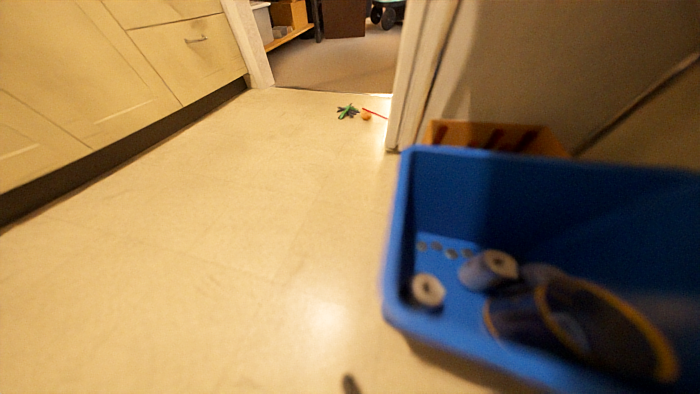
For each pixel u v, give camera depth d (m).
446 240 0.546
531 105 0.549
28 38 0.602
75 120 0.683
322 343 0.409
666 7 0.399
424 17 0.477
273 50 2.030
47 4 0.621
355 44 2.064
